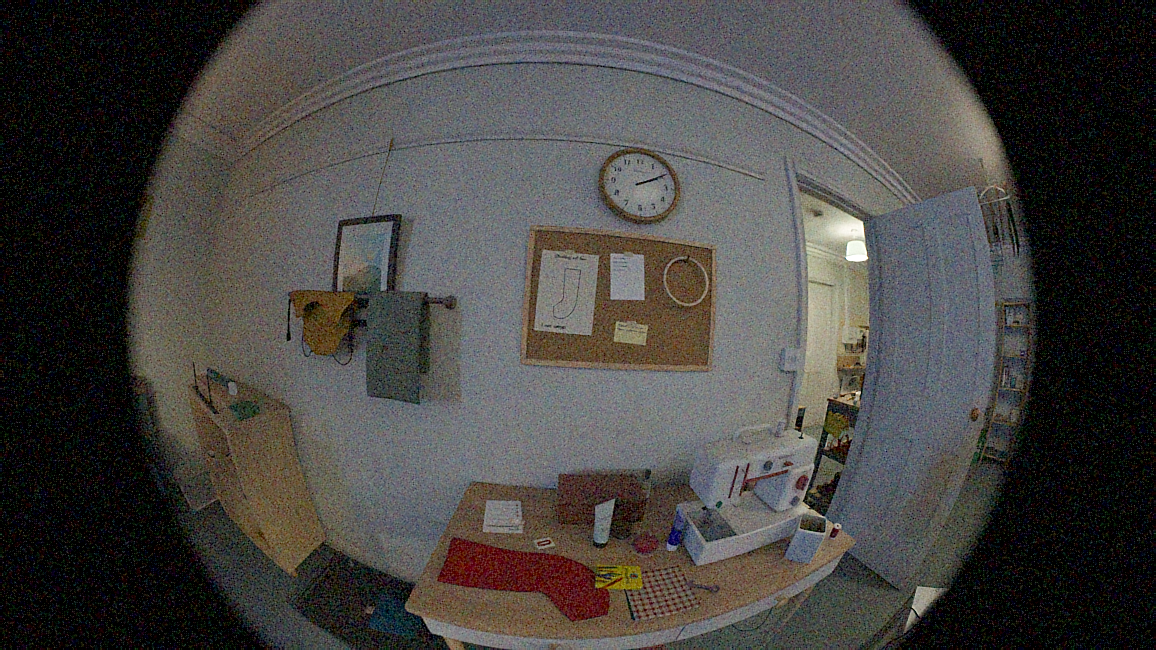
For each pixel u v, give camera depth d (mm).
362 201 794
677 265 860
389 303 703
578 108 848
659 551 528
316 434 741
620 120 858
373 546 781
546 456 839
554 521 654
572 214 846
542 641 287
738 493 487
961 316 393
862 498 820
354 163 787
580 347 839
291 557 416
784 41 530
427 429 813
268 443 556
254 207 727
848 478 1003
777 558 407
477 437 825
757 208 892
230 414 415
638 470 859
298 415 765
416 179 810
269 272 751
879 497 698
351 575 621
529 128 814
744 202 888
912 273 726
